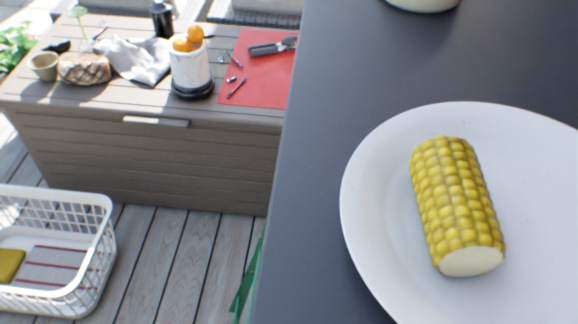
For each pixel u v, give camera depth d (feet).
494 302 0.918
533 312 0.906
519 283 0.949
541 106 1.390
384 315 0.919
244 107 4.953
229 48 5.710
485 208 0.904
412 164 1.059
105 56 5.128
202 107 4.931
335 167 1.190
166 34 5.775
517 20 1.741
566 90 1.450
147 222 6.131
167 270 5.655
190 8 6.693
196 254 5.823
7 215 5.692
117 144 5.358
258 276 0.972
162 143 5.268
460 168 0.964
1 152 6.910
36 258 5.657
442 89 1.429
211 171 5.553
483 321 0.885
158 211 6.260
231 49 5.697
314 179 1.159
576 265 0.982
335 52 1.548
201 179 5.687
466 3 1.818
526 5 1.827
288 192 1.128
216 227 6.114
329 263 0.996
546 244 1.018
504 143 1.220
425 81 1.455
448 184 0.943
